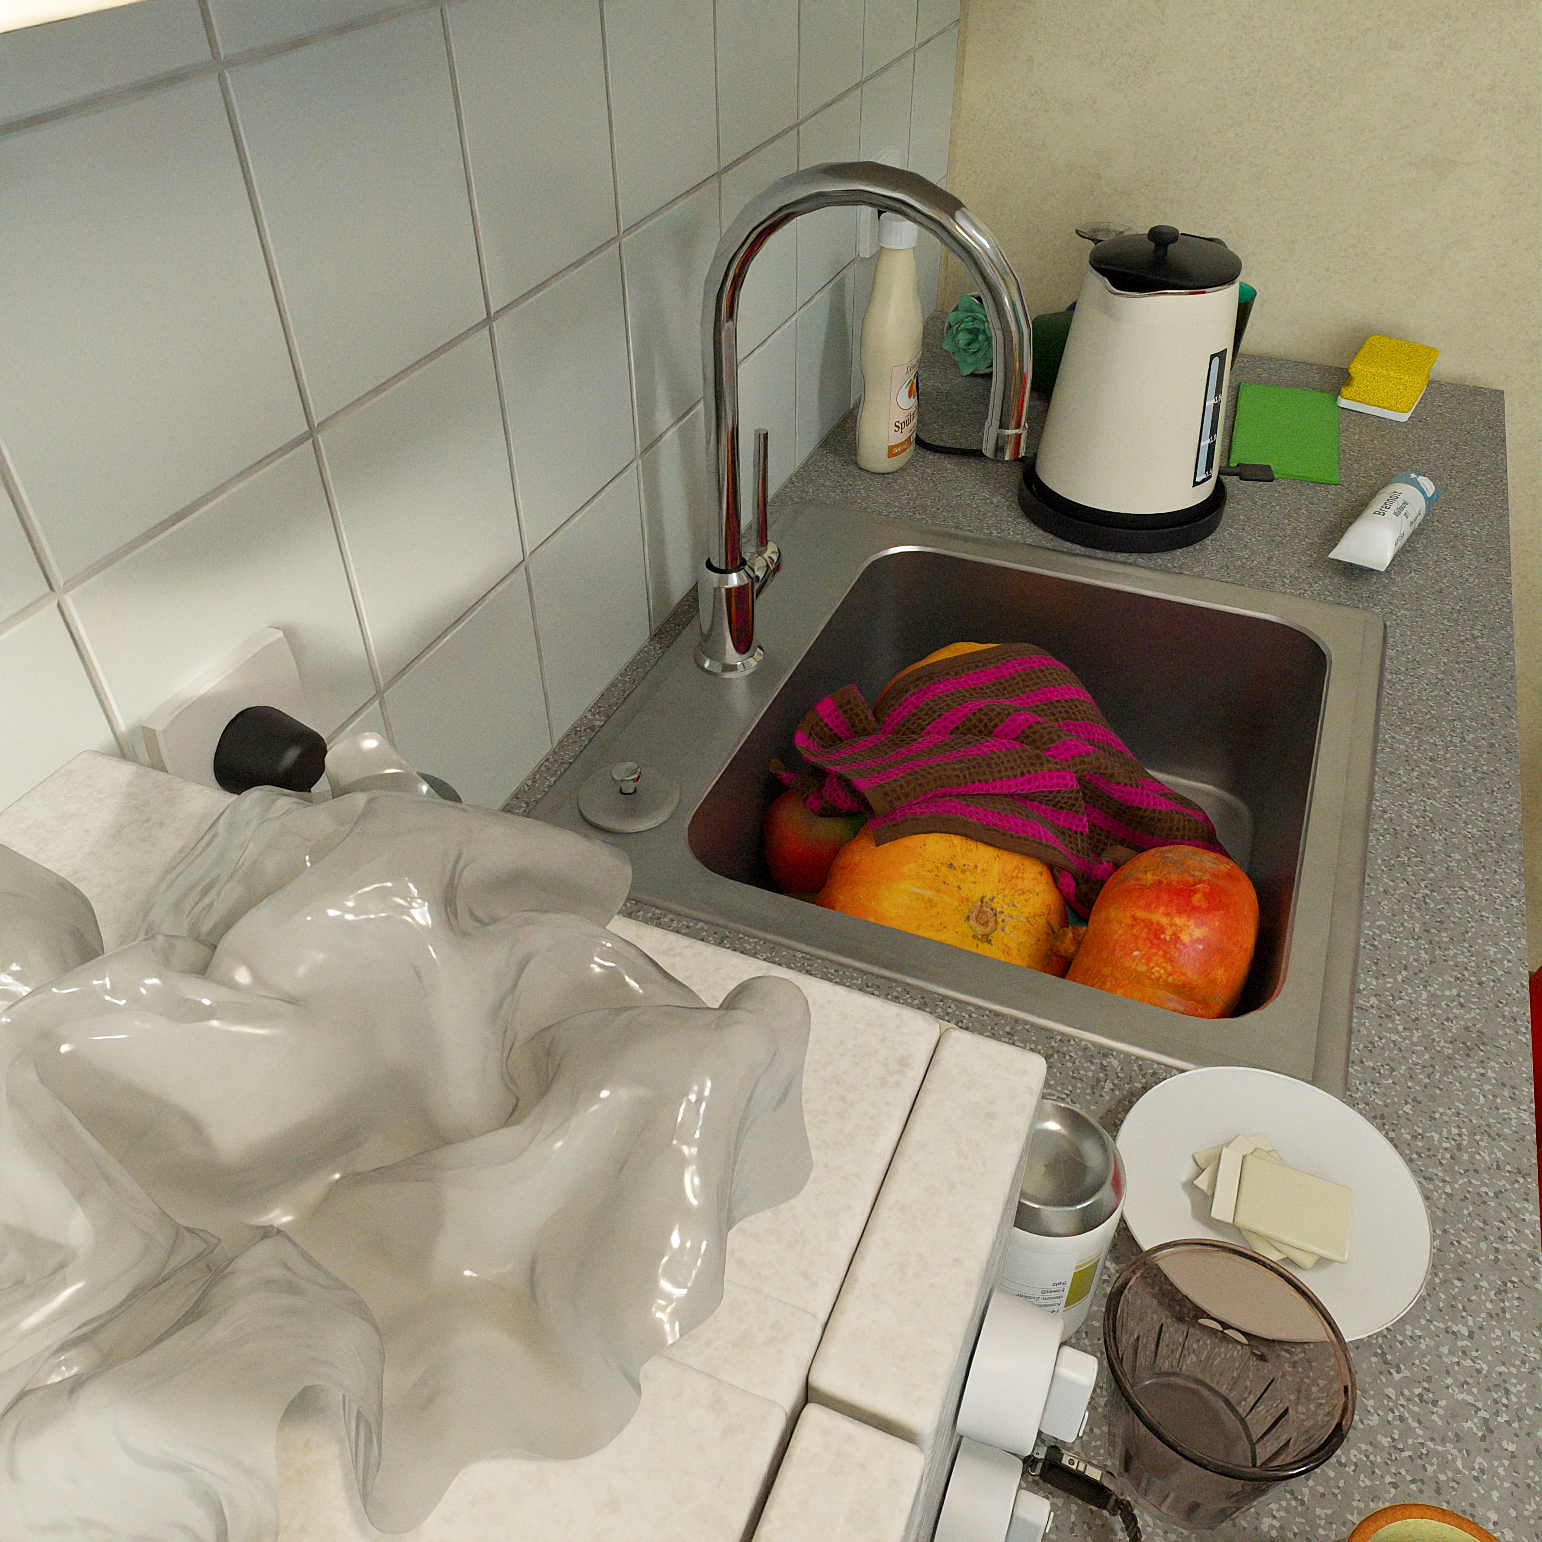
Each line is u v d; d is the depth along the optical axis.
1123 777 0.903
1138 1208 0.597
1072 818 0.911
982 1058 0.355
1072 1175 0.509
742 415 1.050
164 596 0.530
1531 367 1.359
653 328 0.869
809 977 0.376
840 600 1.032
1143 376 1.010
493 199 0.669
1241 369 1.383
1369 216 1.333
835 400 1.259
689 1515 0.265
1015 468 1.208
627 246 0.810
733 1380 0.286
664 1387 0.285
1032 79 1.378
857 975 0.728
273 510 0.576
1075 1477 0.498
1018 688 0.962
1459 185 1.287
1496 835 0.816
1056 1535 0.506
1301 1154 0.626
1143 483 1.057
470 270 0.666
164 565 0.526
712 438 0.842
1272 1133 0.634
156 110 0.470
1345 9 1.237
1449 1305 0.578
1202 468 1.065
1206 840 0.930
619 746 0.885
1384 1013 0.706
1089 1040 0.691
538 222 0.712
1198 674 1.058
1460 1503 0.515
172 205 0.486
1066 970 0.871
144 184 0.473
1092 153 1.399
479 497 0.725
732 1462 0.272
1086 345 1.029
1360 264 1.363
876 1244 0.313
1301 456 1.214
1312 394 1.319
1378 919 0.760
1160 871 0.786
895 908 0.813
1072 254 1.470
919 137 1.299
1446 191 1.294
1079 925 0.915
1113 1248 0.600
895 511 1.145
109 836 0.423
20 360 0.444
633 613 0.951
